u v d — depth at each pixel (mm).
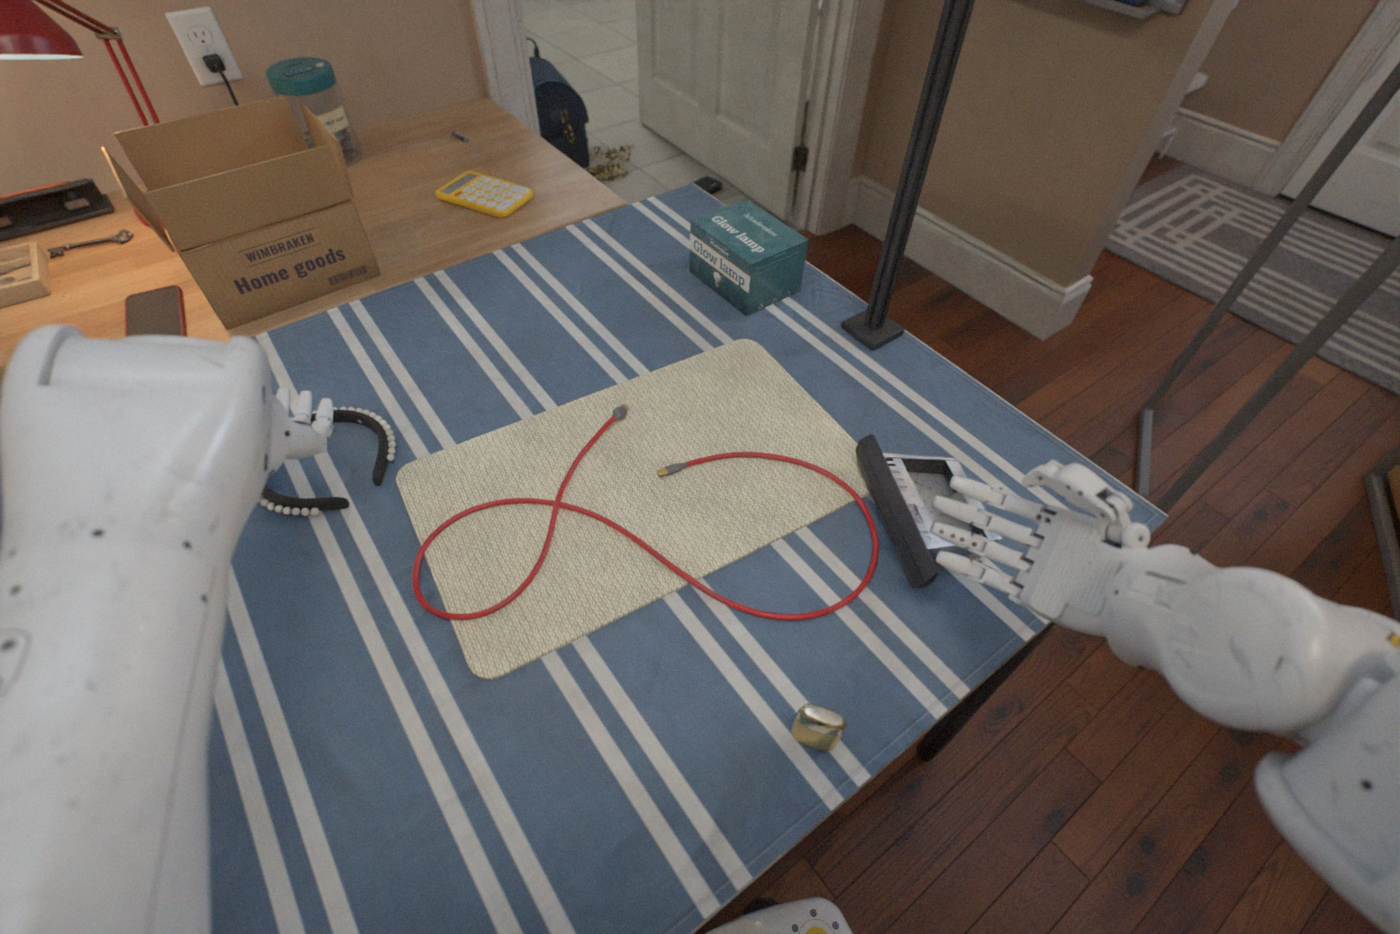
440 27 1394
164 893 220
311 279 1022
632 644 632
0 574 259
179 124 960
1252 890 1211
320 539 701
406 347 896
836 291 988
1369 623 329
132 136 938
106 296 1042
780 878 1212
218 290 953
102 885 203
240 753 564
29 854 196
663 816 538
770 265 907
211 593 292
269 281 987
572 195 1253
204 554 297
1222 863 1237
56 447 290
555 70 2693
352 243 1026
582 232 1079
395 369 868
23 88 1103
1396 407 2014
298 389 843
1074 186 1906
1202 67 2821
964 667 621
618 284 991
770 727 585
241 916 492
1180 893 1206
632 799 546
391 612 649
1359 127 1353
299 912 494
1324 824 286
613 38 3882
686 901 501
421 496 734
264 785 548
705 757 568
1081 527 471
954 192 2225
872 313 905
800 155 2430
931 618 653
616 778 556
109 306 1026
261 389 353
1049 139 1903
